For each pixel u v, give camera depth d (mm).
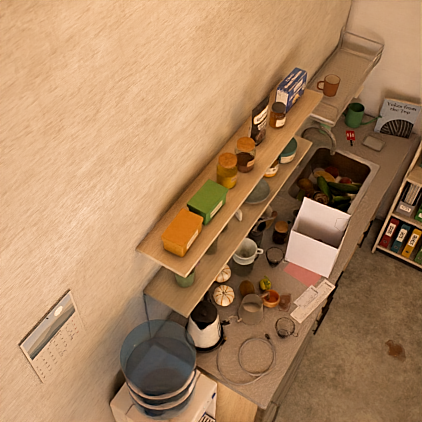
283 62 2439
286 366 2417
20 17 1012
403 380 3312
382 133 3361
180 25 1524
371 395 3251
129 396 2219
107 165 1510
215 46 1773
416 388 3283
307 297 2633
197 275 2200
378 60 3068
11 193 1207
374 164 3192
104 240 1688
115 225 1708
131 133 1548
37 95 1143
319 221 2601
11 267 1327
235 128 2270
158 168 1799
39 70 1116
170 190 1963
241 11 1829
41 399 1788
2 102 1065
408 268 3815
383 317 3574
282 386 2640
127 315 2128
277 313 2578
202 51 1709
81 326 1799
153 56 1472
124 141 1533
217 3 1657
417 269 3803
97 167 1469
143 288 2151
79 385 2014
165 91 1614
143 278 2105
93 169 1456
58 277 1542
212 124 2036
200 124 1940
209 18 1654
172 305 2113
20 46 1043
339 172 3341
